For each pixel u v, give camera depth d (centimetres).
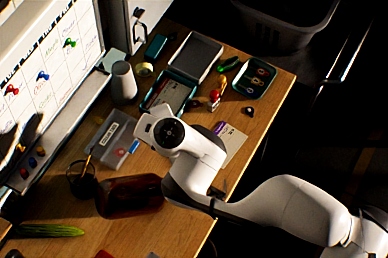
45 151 165.2
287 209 121.4
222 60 205.3
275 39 218.9
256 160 253.4
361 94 305.5
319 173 283.6
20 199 177.8
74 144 188.3
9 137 152.1
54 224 172.4
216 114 195.0
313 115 281.1
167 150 133.5
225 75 202.4
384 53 318.3
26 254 171.1
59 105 169.9
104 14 173.7
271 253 264.3
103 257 164.5
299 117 280.4
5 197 166.1
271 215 124.0
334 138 292.9
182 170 135.8
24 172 159.6
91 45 171.4
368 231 121.9
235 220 128.1
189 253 172.6
